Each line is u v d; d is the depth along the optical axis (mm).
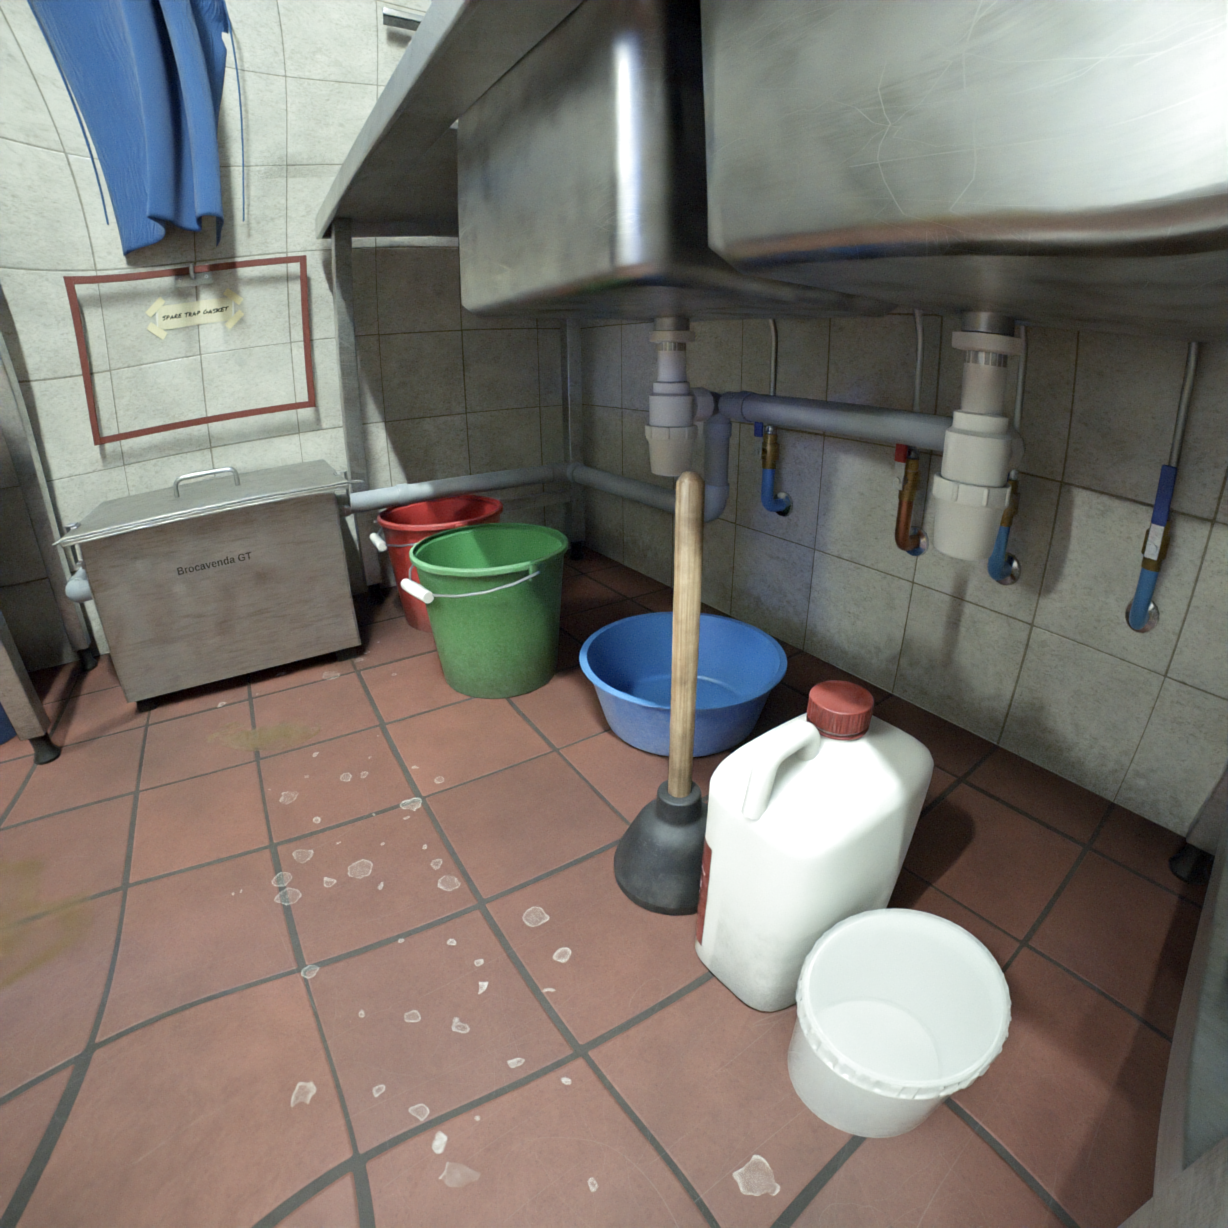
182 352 995
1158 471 543
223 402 1080
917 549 855
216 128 869
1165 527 512
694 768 792
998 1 176
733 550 1209
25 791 636
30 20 720
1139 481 566
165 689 868
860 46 225
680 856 560
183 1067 358
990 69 185
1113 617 624
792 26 250
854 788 395
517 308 631
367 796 724
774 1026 437
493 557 1090
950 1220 285
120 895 505
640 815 603
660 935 541
